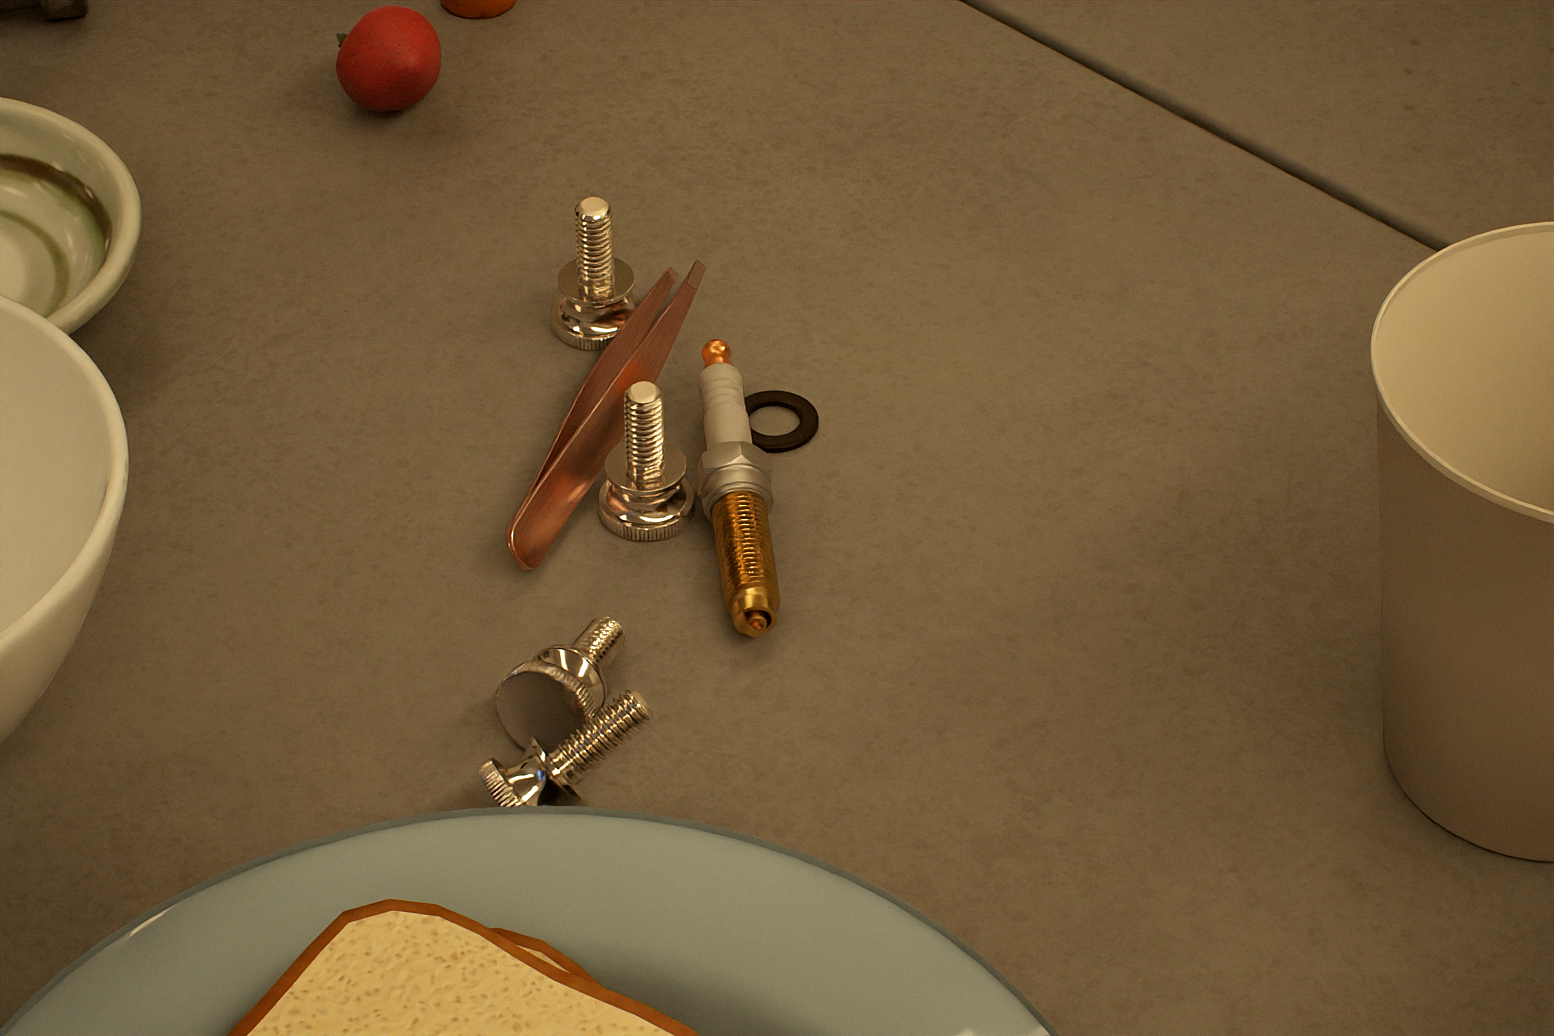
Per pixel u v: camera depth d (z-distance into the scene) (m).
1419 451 0.633
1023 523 0.755
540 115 0.856
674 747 0.709
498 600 0.739
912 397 0.783
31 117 0.817
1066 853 0.689
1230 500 0.760
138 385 0.787
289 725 0.714
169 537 0.752
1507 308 0.683
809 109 0.857
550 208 0.830
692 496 0.756
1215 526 0.754
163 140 0.849
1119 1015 0.661
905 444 0.773
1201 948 0.673
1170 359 0.792
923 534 0.753
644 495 0.746
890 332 0.799
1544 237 0.677
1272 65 0.869
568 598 0.739
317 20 0.883
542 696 0.700
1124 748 0.709
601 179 0.838
